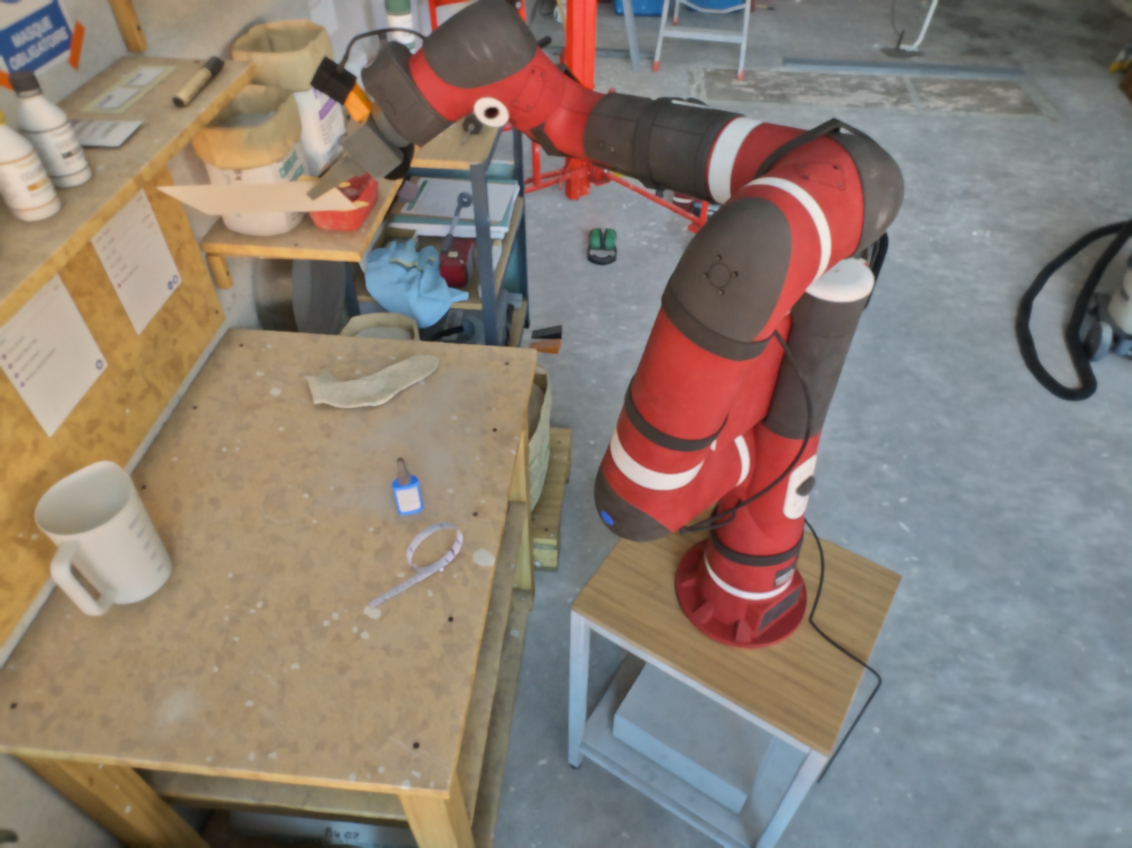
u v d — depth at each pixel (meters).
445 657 0.993
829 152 0.675
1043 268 2.908
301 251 1.346
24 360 0.963
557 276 3.011
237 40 1.386
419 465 1.228
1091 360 2.641
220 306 1.420
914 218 3.359
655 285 2.975
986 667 1.857
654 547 1.300
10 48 0.921
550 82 0.882
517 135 2.300
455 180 2.352
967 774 1.677
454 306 2.029
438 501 1.176
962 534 2.140
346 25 1.950
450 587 1.068
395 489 1.114
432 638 1.012
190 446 1.252
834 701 1.111
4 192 0.767
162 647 0.998
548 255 3.116
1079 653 1.886
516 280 2.768
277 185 0.962
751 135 0.750
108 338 1.118
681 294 0.668
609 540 2.111
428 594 1.059
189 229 1.302
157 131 0.943
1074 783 1.666
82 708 0.939
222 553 1.104
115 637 1.008
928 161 3.746
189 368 1.333
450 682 0.969
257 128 1.232
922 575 2.042
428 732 0.924
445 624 1.027
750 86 4.386
